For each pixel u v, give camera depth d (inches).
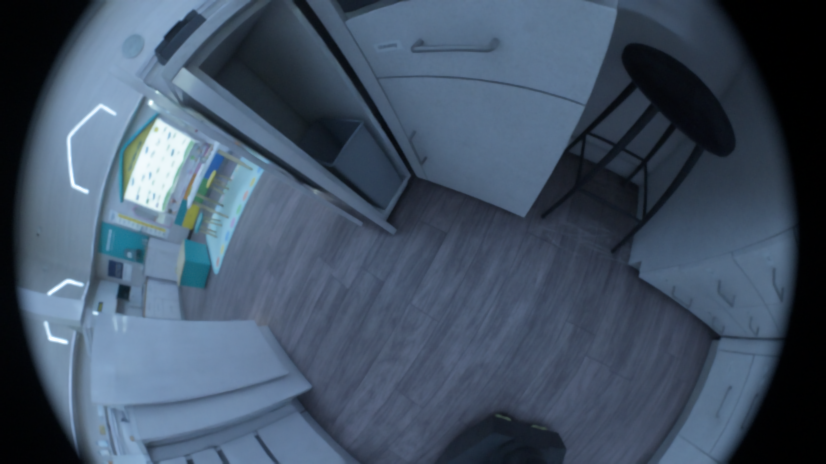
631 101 11.87
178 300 82.29
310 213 45.59
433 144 20.63
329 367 32.56
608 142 17.18
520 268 26.11
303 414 29.95
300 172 15.77
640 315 16.07
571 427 15.31
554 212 26.02
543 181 15.59
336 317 34.99
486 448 14.96
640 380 12.56
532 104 9.40
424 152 23.41
